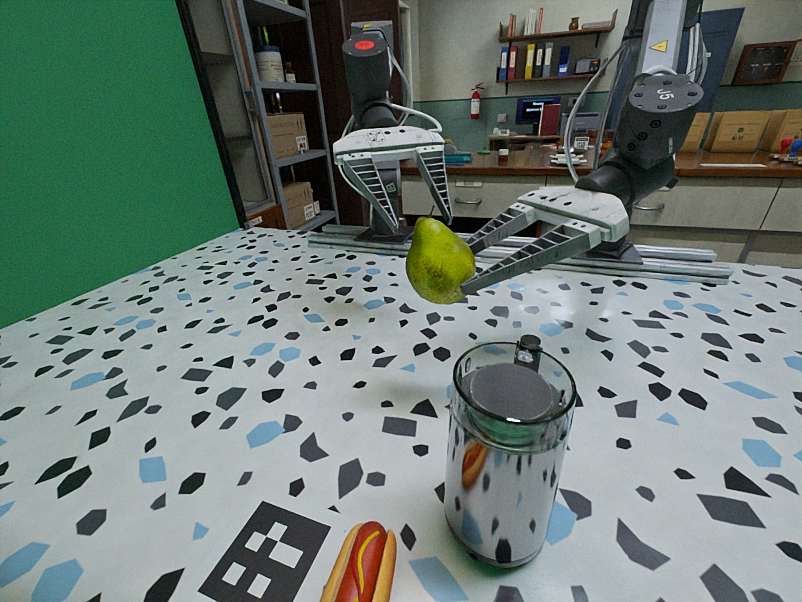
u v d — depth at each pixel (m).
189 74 0.888
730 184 1.227
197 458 0.371
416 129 0.472
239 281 0.756
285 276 0.768
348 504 0.320
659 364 0.466
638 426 0.381
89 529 0.311
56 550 0.297
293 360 0.509
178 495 0.335
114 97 0.742
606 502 0.311
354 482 0.339
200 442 0.389
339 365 0.494
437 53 4.537
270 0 1.570
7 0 0.581
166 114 0.847
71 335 0.595
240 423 0.410
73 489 0.346
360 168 0.425
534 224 1.962
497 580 0.265
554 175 1.387
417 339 0.540
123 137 0.767
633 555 0.275
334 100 2.118
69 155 0.683
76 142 0.691
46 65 0.636
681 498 0.311
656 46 0.436
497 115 4.659
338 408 0.423
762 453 0.346
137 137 0.793
